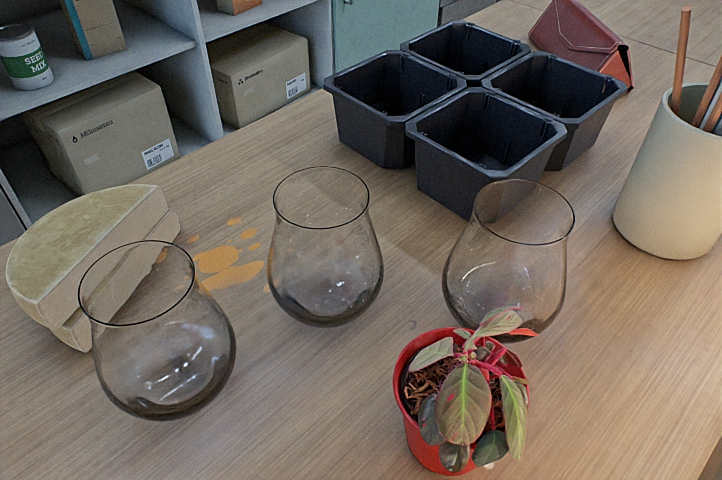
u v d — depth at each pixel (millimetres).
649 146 430
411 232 486
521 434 268
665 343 402
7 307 427
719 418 360
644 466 338
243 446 347
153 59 1592
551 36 715
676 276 449
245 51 1982
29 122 1646
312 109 632
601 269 455
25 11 1769
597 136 571
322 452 344
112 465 339
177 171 550
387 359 393
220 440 350
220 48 2000
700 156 393
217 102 1999
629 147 578
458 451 275
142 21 1759
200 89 1809
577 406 367
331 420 360
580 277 448
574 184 534
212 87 1765
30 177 1814
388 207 510
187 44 1647
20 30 1394
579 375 383
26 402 369
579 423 358
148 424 358
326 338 406
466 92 532
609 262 460
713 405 367
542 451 345
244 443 349
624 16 816
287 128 604
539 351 398
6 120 1893
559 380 381
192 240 479
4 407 367
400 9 2206
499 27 789
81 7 1482
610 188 530
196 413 363
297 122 613
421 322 416
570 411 364
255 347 400
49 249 394
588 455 343
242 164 558
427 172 502
